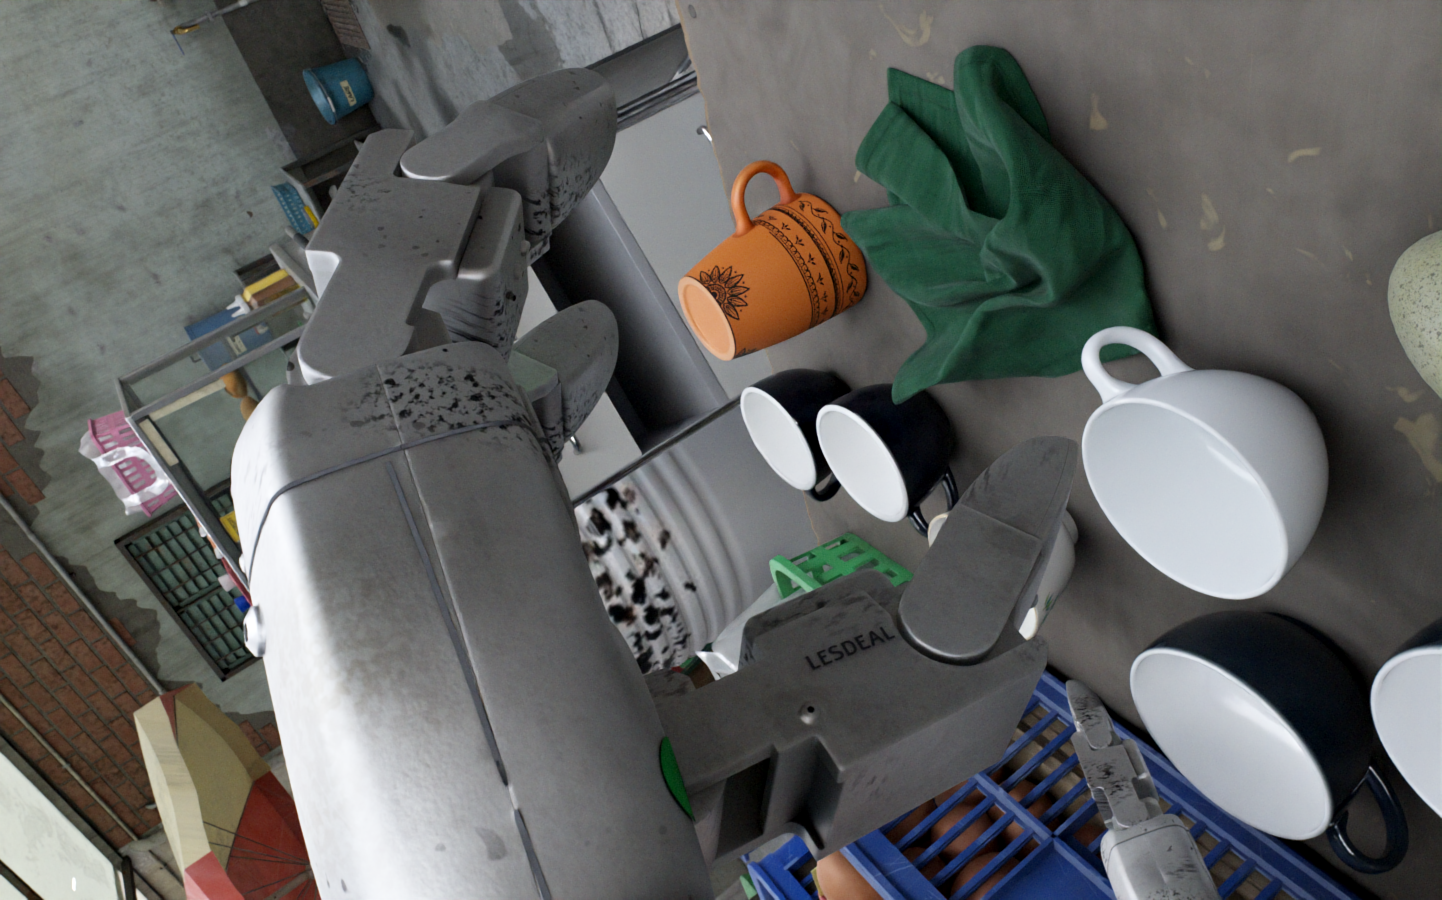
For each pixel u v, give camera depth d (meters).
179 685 5.637
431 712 0.109
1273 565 0.427
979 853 0.660
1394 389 0.395
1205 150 0.410
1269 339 0.431
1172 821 0.455
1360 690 0.473
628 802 0.112
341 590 0.113
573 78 0.201
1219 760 0.539
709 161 1.556
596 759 0.112
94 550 5.186
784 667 0.141
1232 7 0.370
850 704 0.138
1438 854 0.504
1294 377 0.430
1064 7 0.430
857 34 0.547
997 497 0.168
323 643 0.110
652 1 2.347
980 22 0.472
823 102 0.603
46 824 5.123
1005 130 0.448
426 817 0.106
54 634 5.215
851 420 0.701
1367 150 0.357
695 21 0.673
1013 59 0.465
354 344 0.140
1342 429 0.424
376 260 0.153
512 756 0.109
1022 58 0.462
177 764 3.604
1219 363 0.459
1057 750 0.690
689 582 2.020
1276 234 0.403
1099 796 0.491
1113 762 0.495
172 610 5.440
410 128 4.732
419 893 0.104
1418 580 0.431
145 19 4.582
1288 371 0.431
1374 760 0.507
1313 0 0.346
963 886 0.621
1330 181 0.374
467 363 0.136
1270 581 0.411
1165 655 0.538
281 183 5.089
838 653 0.143
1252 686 0.458
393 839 0.105
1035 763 0.671
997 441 0.635
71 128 4.569
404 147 0.176
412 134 0.179
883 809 0.149
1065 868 0.615
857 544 0.873
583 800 0.110
